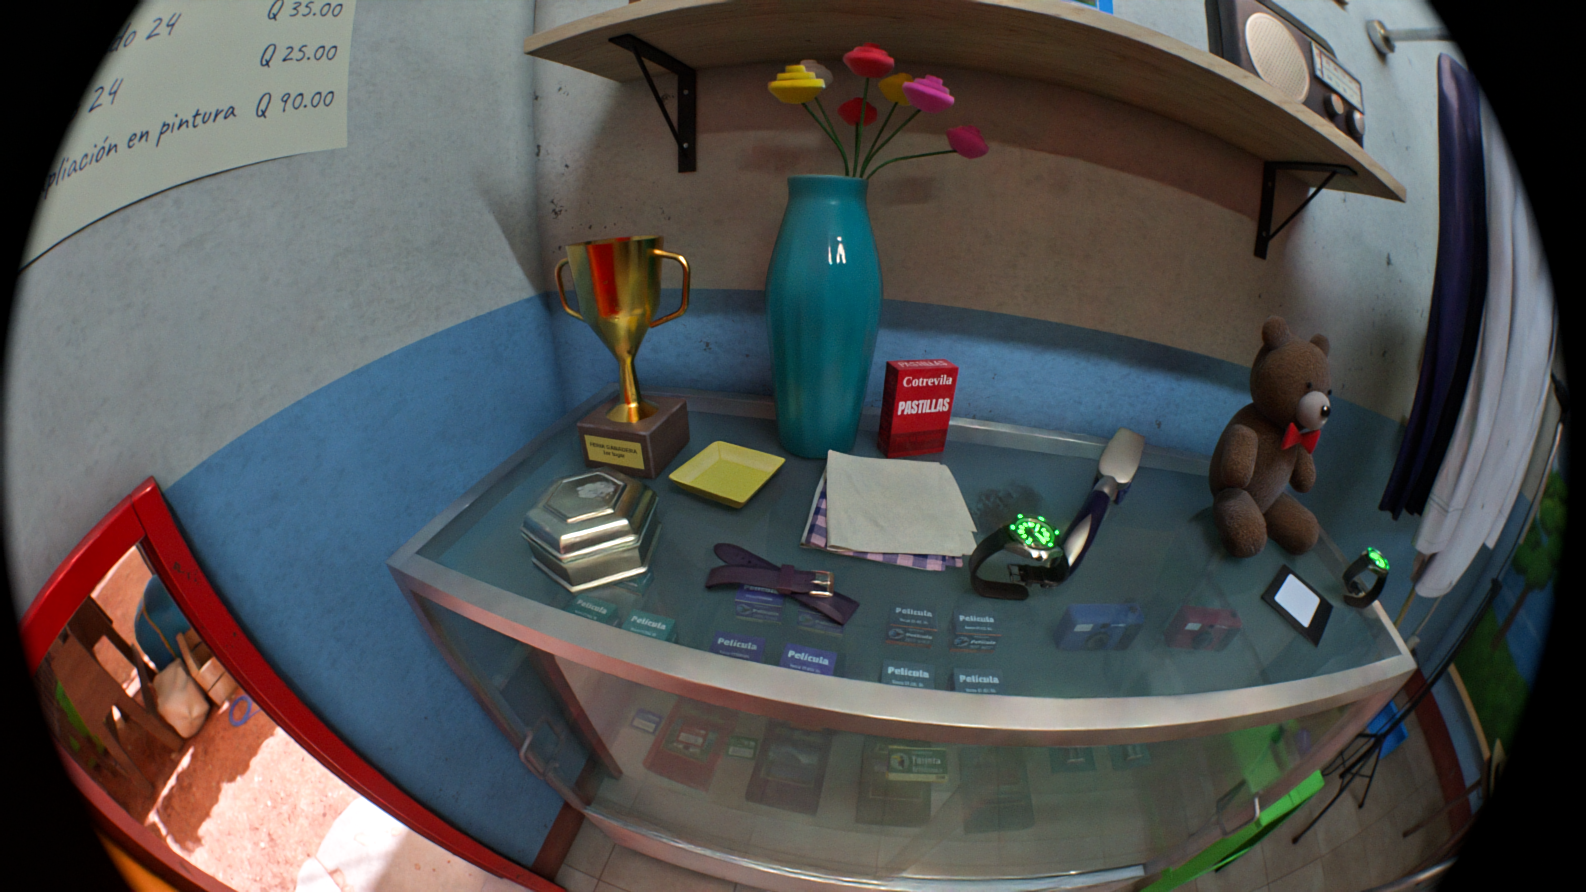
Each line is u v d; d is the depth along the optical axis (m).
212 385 0.191
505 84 0.444
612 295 0.384
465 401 0.532
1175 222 0.410
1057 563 0.333
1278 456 0.316
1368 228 0.265
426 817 0.380
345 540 0.360
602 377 0.711
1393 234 0.236
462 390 0.524
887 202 0.503
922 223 0.505
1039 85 0.383
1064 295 0.500
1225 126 0.284
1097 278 0.478
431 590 0.316
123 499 0.095
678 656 0.282
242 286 0.204
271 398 0.259
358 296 0.343
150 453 0.128
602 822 0.658
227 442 0.214
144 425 0.120
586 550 0.313
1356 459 0.429
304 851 0.465
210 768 0.453
